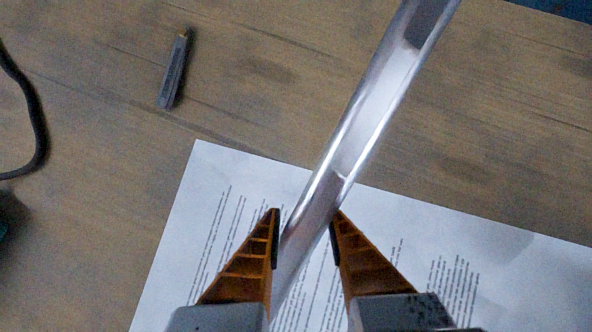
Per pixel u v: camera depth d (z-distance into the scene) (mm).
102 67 272
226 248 232
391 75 85
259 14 268
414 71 84
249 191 238
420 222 222
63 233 247
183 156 249
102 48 276
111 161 254
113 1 284
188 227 237
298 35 260
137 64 269
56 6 289
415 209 224
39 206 253
